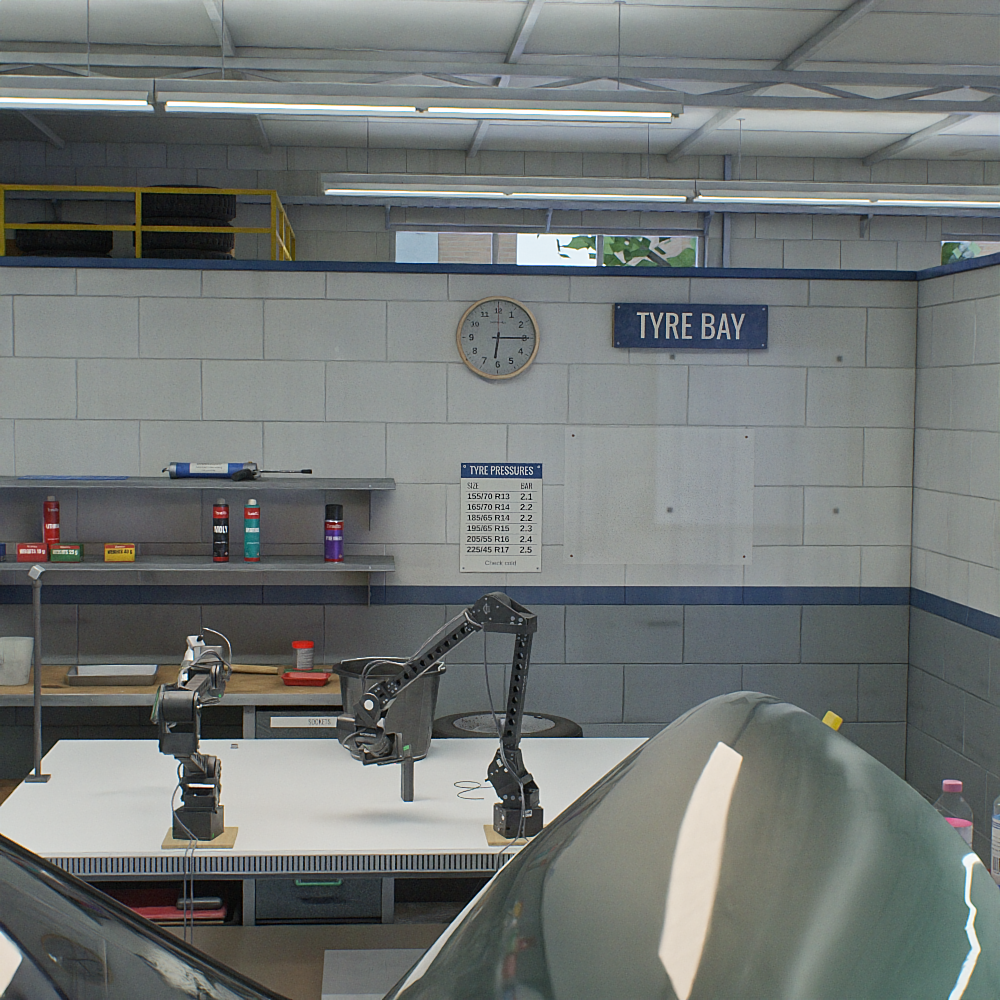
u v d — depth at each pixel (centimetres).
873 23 840.0
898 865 153.7
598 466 627.2
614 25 850.5
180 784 407.3
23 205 1259.3
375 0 802.3
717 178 1295.6
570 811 247.7
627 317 620.8
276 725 566.3
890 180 1305.4
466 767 491.0
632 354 625.7
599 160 1288.2
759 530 633.2
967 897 141.6
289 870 397.0
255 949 503.4
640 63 945.7
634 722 634.2
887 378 633.2
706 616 633.7
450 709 628.9
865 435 633.9
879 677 640.0
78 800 446.2
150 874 394.6
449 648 414.8
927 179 1307.7
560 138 1220.3
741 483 631.5
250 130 1198.4
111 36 889.0
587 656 631.4
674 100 800.1
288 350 616.5
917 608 631.8
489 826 419.0
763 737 207.8
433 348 620.2
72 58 901.8
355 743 423.4
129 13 835.0
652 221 1294.0
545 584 628.6
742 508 632.1
